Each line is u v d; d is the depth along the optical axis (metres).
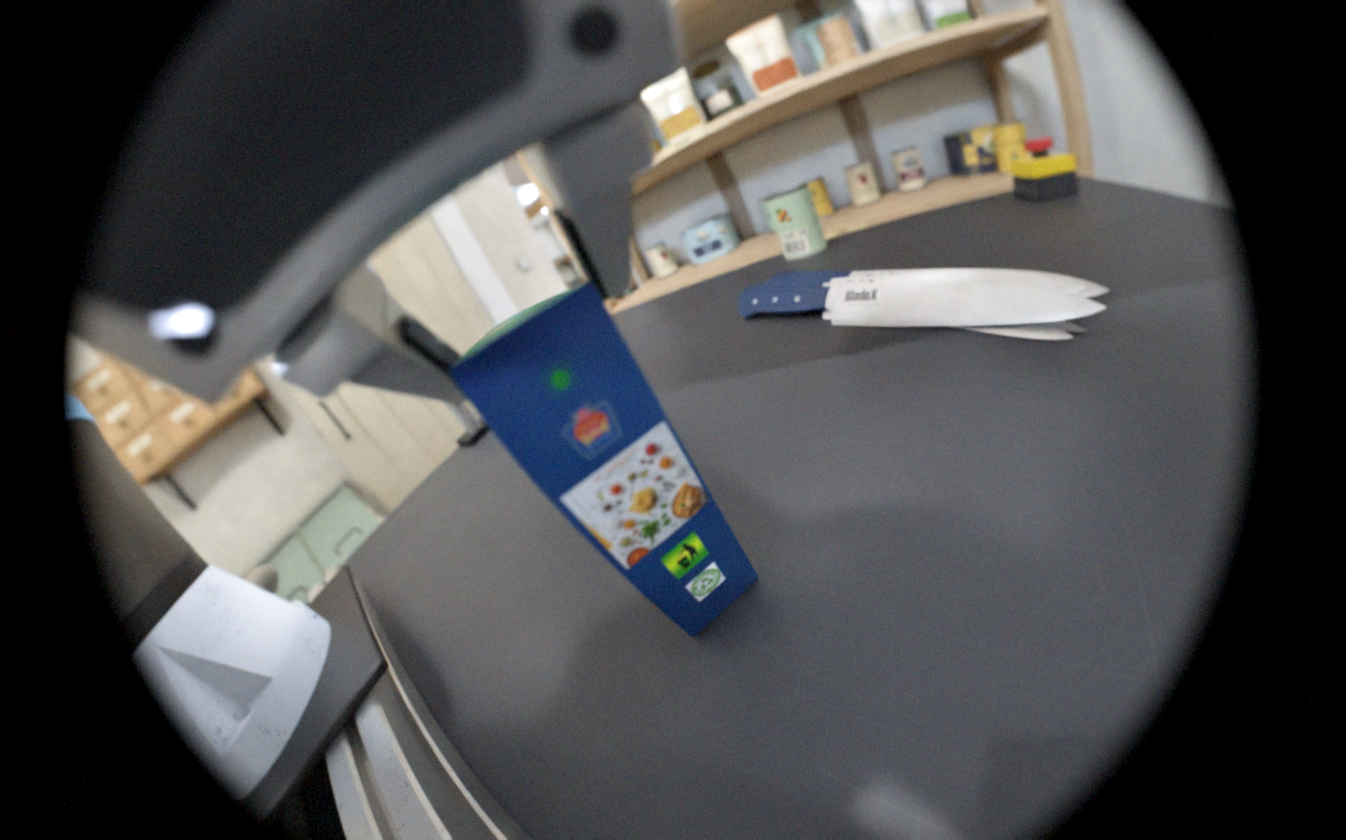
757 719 0.077
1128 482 0.061
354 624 0.126
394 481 1.178
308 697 0.083
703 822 0.054
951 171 0.637
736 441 0.205
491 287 1.866
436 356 0.062
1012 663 0.053
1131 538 0.050
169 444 0.466
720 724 0.080
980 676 0.056
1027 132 0.510
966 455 0.115
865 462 0.144
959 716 0.051
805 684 0.080
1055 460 0.087
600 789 0.070
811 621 0.098
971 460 0.112
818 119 0.747
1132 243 0.131
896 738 0.055
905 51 0.385
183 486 0.550
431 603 0.187
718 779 0.065
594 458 0.079
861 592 0.097
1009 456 0.102
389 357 0.051
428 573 0.221
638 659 0.112
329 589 0.172
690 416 0.255
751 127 0.712
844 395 0.191
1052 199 0.260
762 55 0.523
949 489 0.109
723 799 0.059
